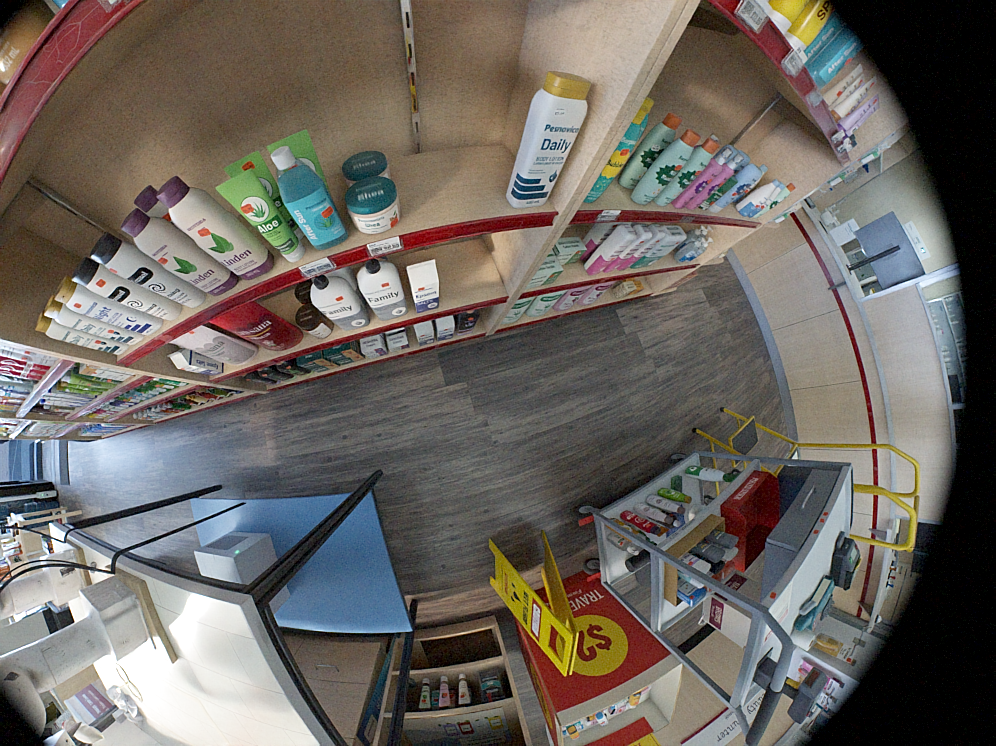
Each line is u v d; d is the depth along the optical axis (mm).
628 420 1039
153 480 1076
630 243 520
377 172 330
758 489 412
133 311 281
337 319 612
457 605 873
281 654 185
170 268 243
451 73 258
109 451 1141
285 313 741
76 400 410
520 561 916
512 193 336
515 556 925
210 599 172
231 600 179
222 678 129
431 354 1183
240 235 266
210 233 231
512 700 347
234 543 677
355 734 268
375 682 530
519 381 1128
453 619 850
